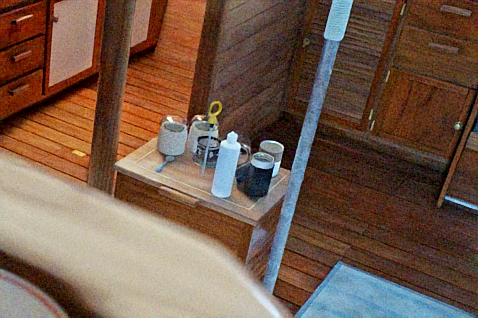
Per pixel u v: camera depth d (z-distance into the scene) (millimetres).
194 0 4840
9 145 3895
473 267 3302
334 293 3077
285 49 4009
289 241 3365
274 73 4010
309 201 3656
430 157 3937
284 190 2748
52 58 4116
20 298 745
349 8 2199
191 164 2856
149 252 668
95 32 4355
